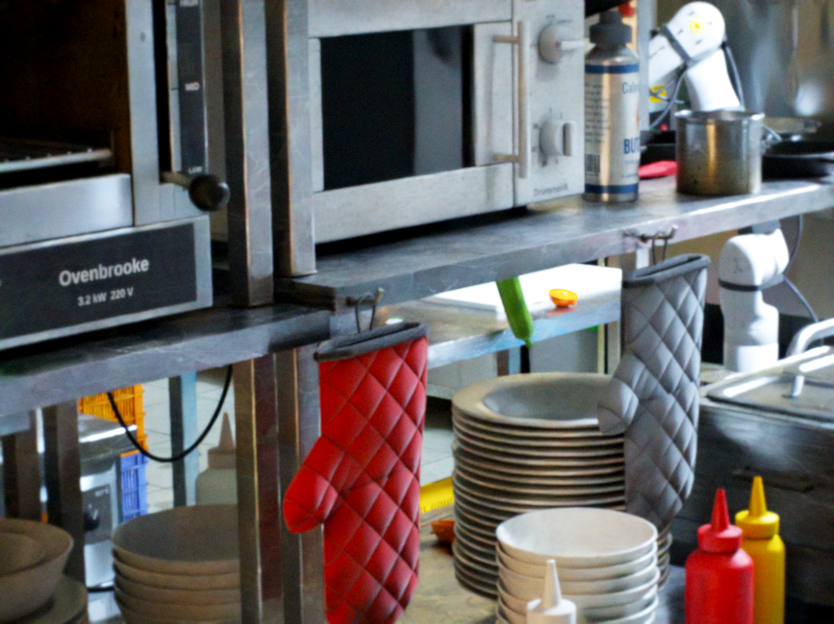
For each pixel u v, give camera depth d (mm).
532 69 2273
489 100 2228
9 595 2036
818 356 2681
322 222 2068
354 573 1955
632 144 2408
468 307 4194
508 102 2251
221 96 2079
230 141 1927
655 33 6091
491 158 2242
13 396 1676
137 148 1808
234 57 1906
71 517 2300
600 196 2414
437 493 4560
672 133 2853
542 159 2304
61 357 1751
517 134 2268
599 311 4202
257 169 1928
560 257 2166
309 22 2022
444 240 2175
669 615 2416
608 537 2159
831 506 2361
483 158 2232
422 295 2018
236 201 1934
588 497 2317
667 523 2344
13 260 1725
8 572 2042
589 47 6058
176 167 1843
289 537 2041
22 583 2038
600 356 6032
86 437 3248
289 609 2057
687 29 3699
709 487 2474
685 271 2249
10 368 1714
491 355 6324
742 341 3700
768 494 2418
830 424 2362
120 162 1816
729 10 6334
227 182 1939
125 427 2427
